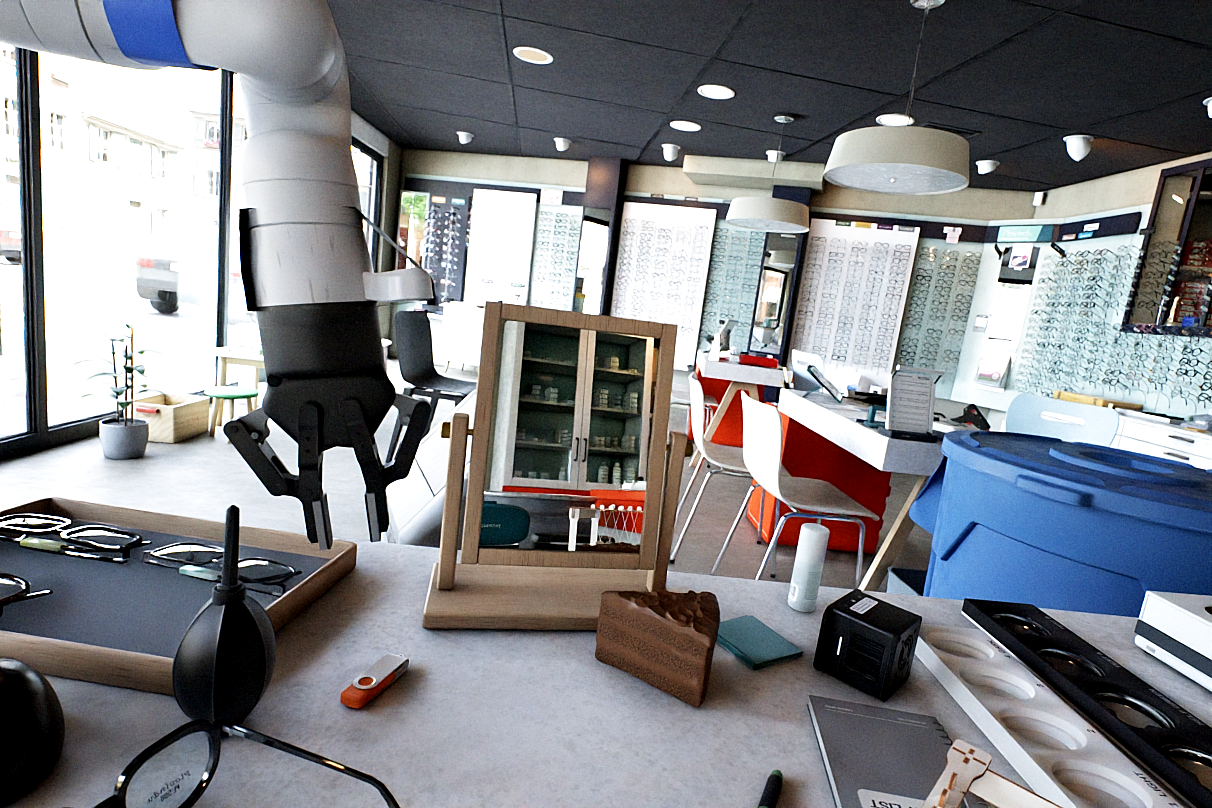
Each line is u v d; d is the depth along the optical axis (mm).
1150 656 710
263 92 410
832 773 442
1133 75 3152
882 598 772
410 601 619
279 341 403
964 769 324
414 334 3697
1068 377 4967
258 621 411
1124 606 1101
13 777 347
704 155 5930
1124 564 1082
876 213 6011
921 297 5861
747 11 3022
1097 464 1261
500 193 7107
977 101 3752
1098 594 1120
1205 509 1022
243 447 421
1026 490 1146
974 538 1313
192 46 363
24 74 2745
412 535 996
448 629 579
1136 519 1067
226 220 4302
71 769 376
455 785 401
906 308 6030
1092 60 3053
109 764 383
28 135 2794
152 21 356
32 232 2864
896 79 3590
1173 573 1052
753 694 540
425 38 3933
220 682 390
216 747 371
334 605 594
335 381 434
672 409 6734
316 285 399
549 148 6505
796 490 2393
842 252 6049
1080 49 2961
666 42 3509
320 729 434
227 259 4365
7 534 630
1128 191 4663
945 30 2954
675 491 642
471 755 429
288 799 375
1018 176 5224
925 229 5874
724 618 668
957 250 5841
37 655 447
